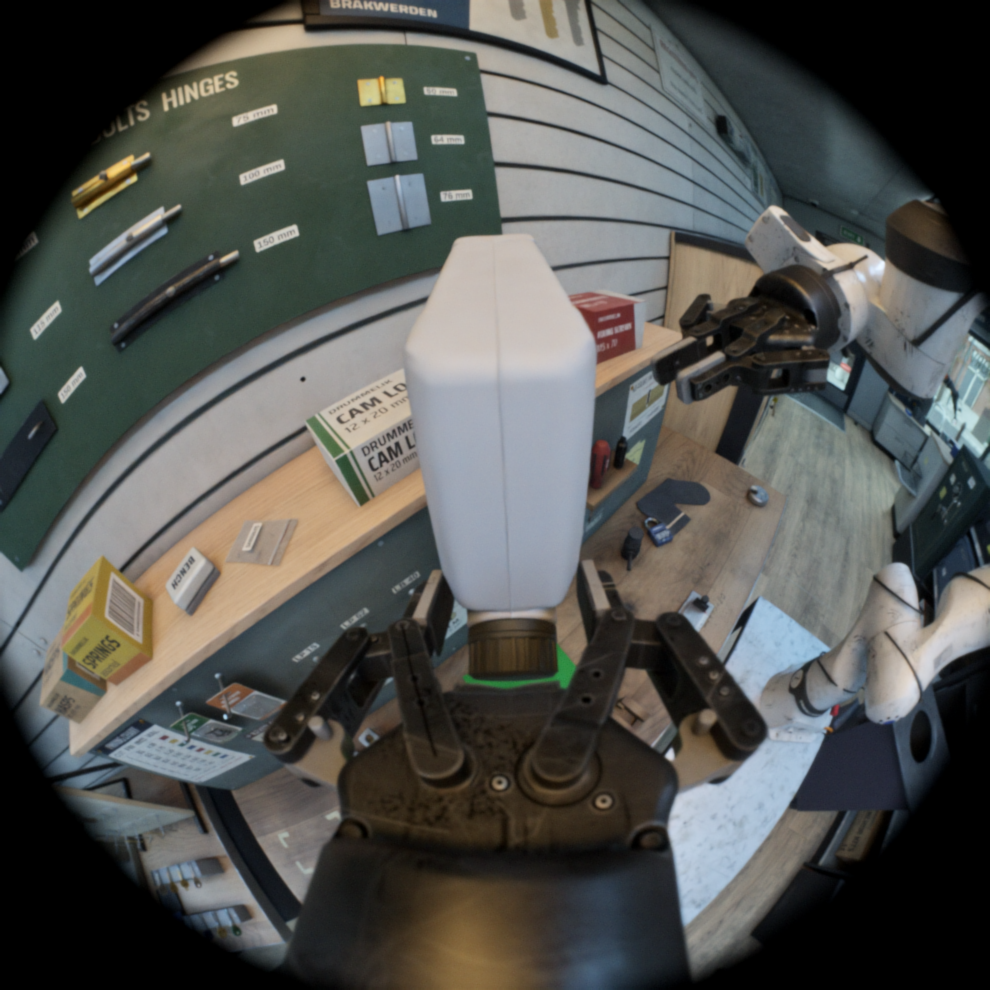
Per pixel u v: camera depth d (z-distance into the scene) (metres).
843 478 1.764
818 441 2.111
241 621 0.236
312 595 0.300
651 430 0.706
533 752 0.055
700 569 0.671
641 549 0.735
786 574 1.390
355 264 0.304
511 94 0.235
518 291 0.110
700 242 0.617
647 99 0.309
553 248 0.485
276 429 0.363
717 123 0.450
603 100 0.291
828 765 0.415
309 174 0.197
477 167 0.302
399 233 0.312
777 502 0.760
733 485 0.830
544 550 0.110
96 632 0.125
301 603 0.295
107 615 0.146
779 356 0.131
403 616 0.123
